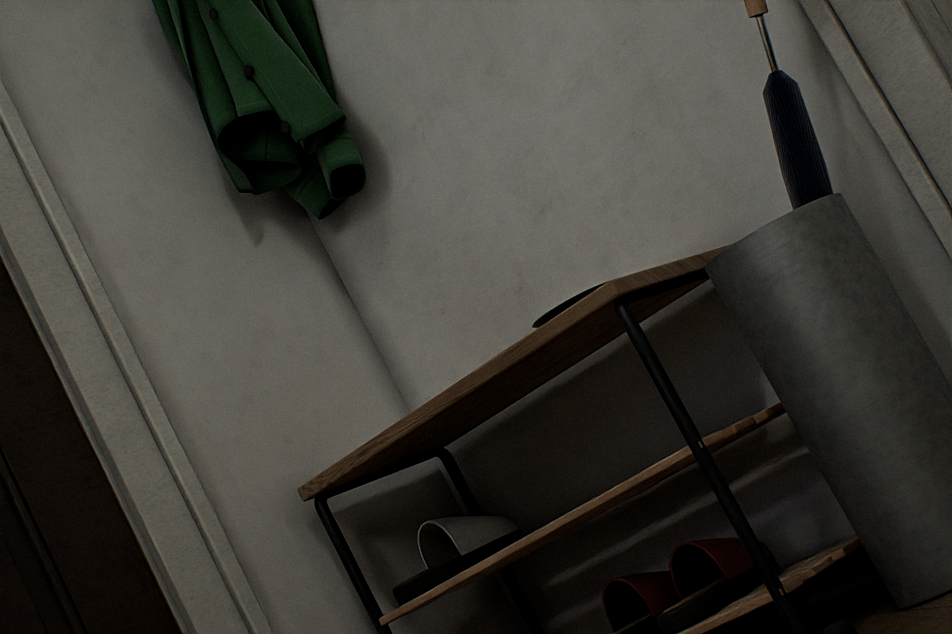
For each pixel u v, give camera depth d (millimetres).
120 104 2606
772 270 1998
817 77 2180
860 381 1966
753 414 2324
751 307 2024
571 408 2510
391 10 2585
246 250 2636
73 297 2350
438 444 2568
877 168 2152
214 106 2586
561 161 2444
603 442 2486
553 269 2486
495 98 2496
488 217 2542
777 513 2329
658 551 2460
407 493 2616
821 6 2131
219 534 2309
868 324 1978
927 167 2095
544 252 2490
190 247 2562
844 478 1993
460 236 2581
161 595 2236
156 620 2213
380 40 2609
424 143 2591
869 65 2117
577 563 2554
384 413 2665
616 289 2034
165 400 2393
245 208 2678
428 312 2646
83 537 2199
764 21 2046
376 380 2688
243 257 2624
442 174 2581
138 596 2212
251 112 2543
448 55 2534
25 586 2118
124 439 2293
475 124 2526
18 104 2472
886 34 2096
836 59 2131
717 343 2339
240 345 2534
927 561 1944
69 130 2513
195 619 2232
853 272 1994
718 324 2333
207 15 2595
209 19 2593
